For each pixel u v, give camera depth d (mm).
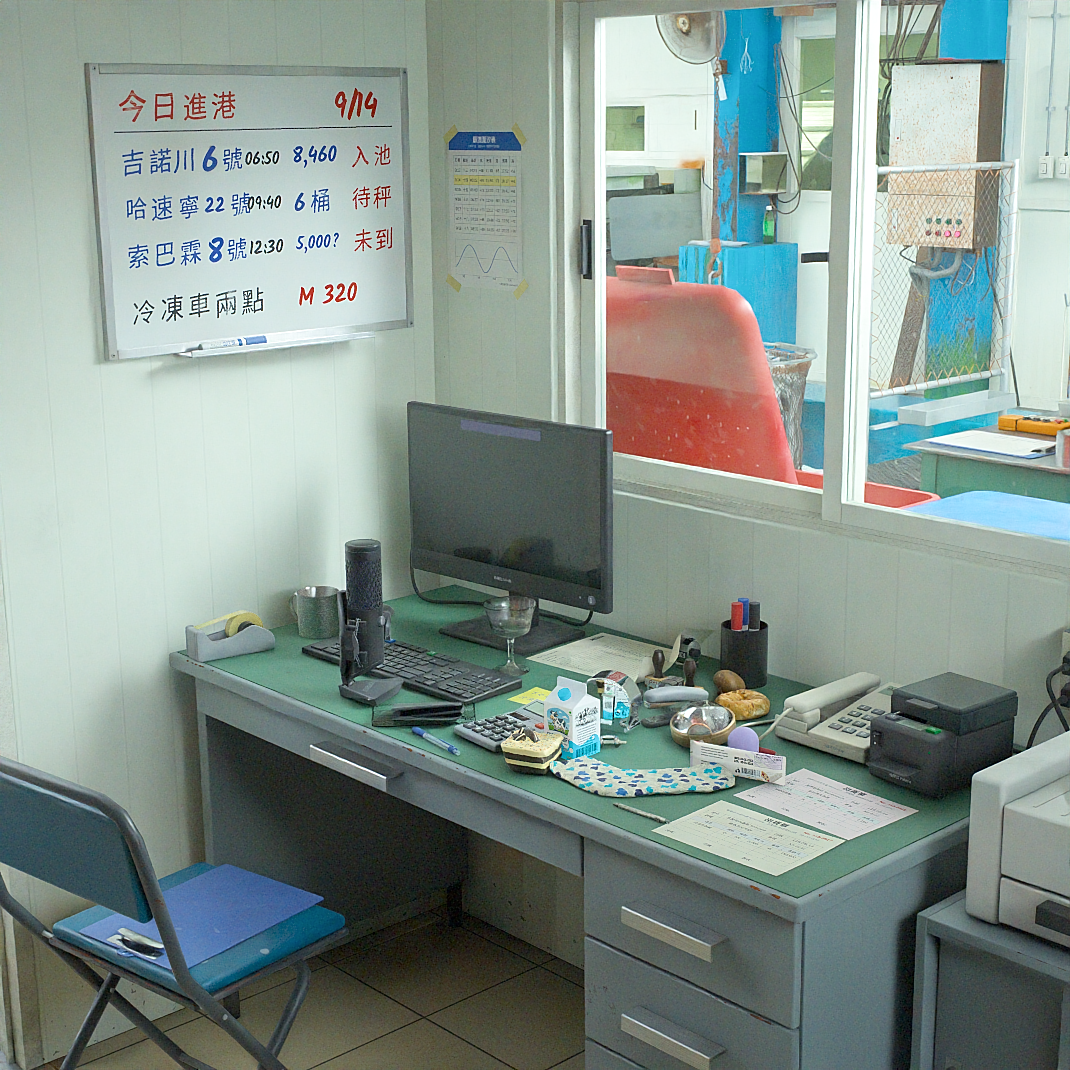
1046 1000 2168
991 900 2208
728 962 2250
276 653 3128
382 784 2697
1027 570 2608
